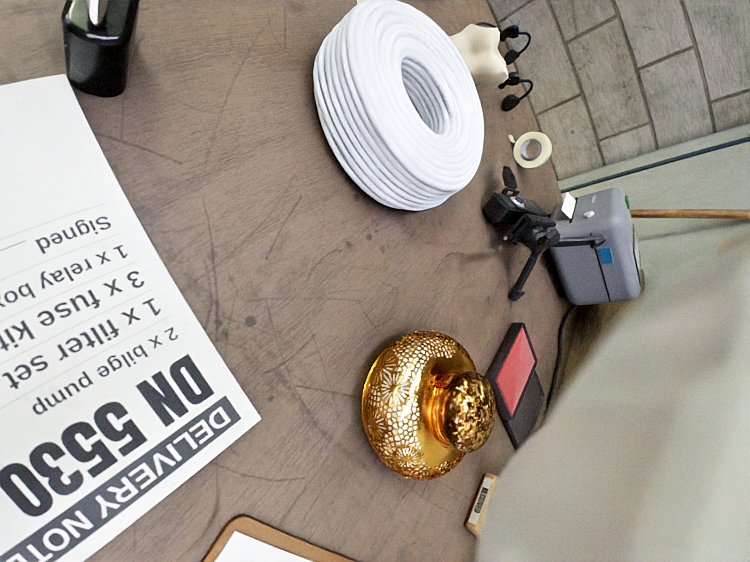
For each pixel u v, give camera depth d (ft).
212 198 0.560
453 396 0.634
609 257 1.442
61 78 0.404
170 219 0.509
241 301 0.578
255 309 0.594
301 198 0.690
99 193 0.436
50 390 0.372
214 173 0.567
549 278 1.724
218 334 0.543
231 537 0.495
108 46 0.360
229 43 0.607
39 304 0.375
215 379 0.524
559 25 3.674
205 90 0.567
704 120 3.302
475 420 0.629
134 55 0.484
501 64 1.075
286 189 0.667
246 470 0.544
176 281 0.507
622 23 3.267
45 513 0.340
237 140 0.603
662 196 2.854
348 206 0.780
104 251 0.436
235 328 0.564
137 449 0.433
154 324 0.472
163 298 0.485
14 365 0.347
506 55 1.636
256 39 0.650
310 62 0.747
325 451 0.658
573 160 4.587
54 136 0.398
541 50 3.972
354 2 0.886
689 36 2.914
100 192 0.437
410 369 0.664
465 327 1.075
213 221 0.558
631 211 2.407
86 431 0.393
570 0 3.428
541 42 3.912
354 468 0.703
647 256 2.287
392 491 0.772
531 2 3.685
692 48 2.971
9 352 0.345
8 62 0.357
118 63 0.399
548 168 1.979
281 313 0.629
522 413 1.297
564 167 4.726
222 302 0.554
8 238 0.355
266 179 0.638
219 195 0.570
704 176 2.703
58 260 0.395
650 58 3.301
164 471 0.452
